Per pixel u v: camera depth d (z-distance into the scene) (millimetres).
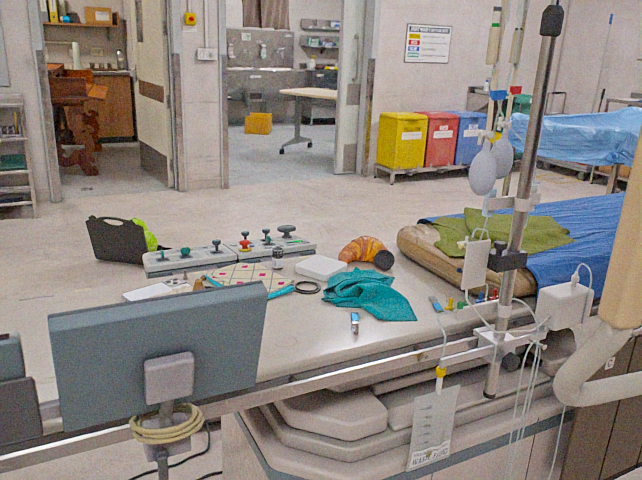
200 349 808
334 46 9293
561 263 1367
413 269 1499
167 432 833
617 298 607
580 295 1190
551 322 1192
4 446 843
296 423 1199
